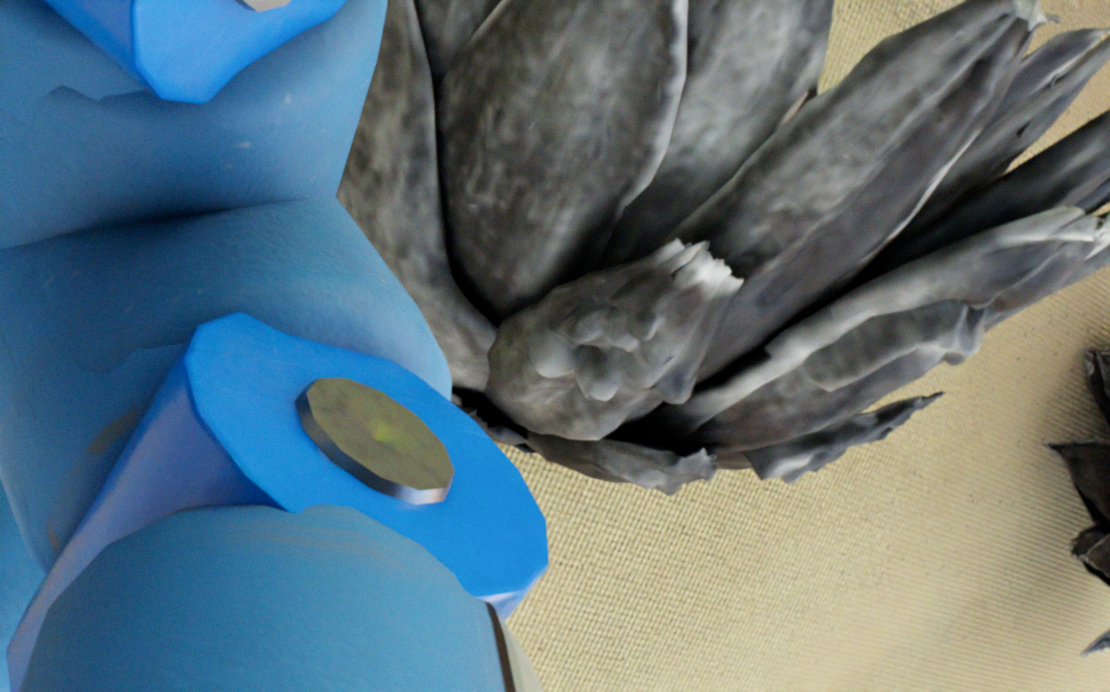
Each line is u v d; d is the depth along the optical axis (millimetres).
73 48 57
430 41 119
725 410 127
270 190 64
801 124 102
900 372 116
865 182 102
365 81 65
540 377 122
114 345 59
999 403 245
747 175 107
